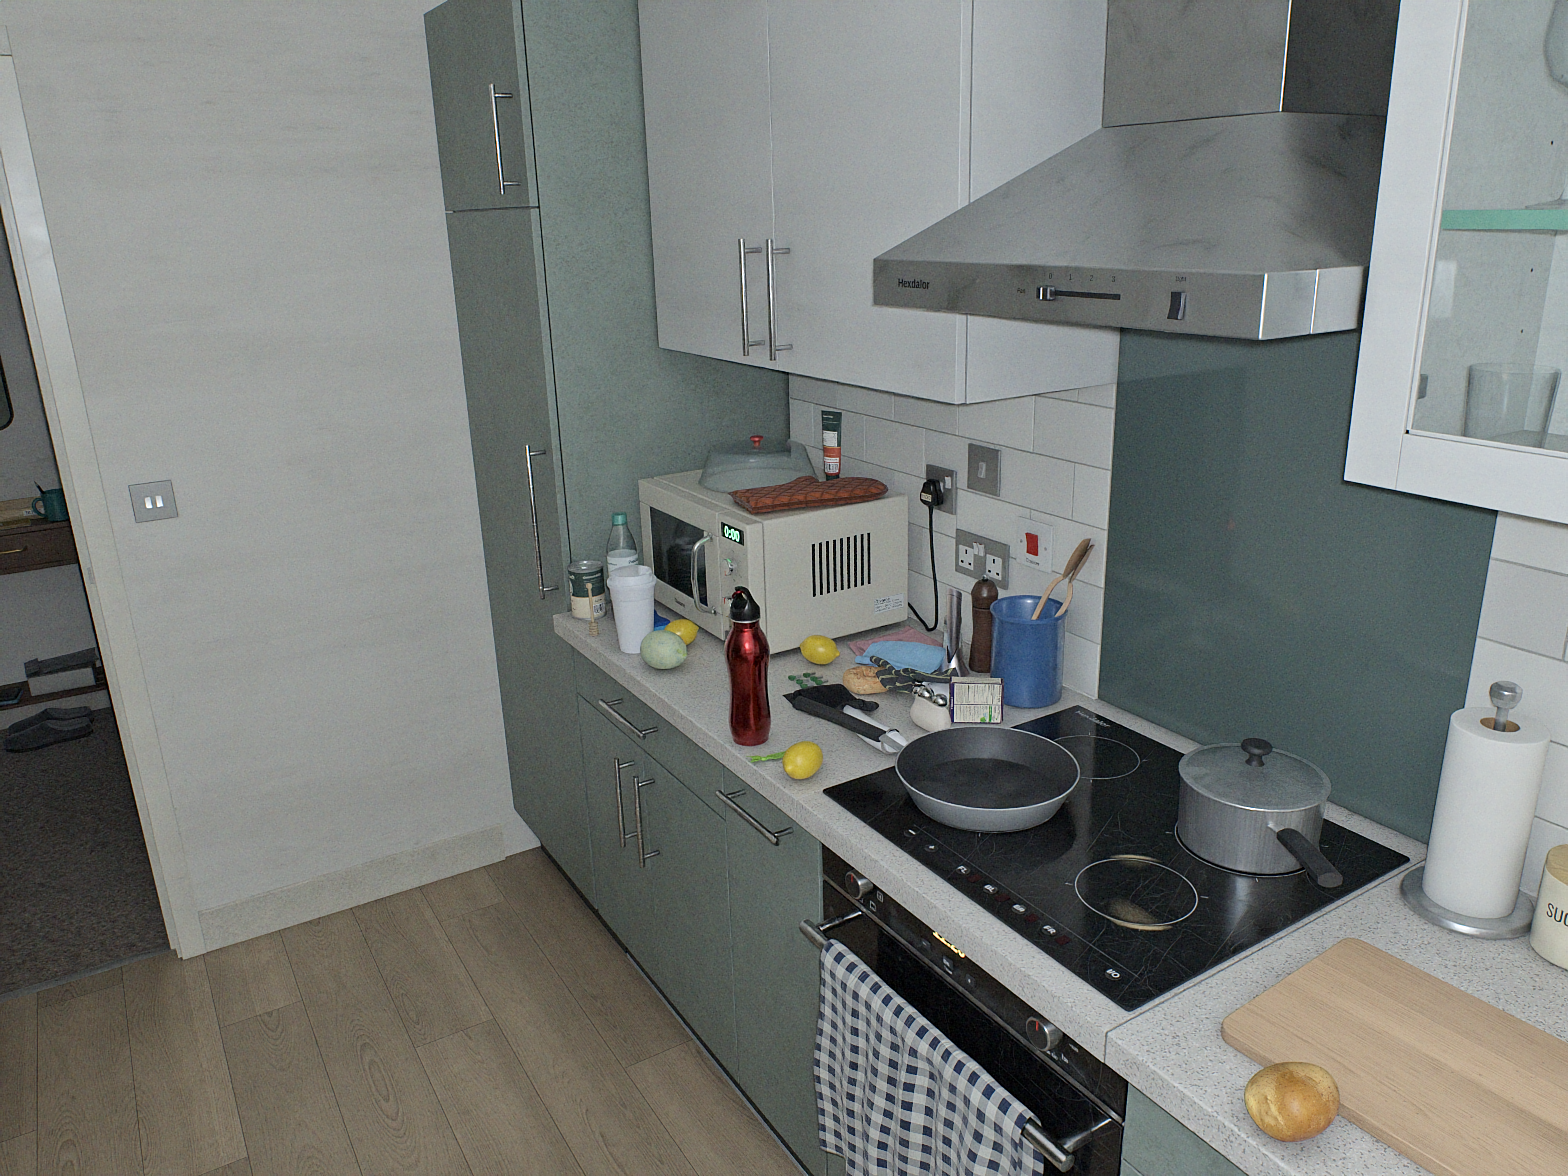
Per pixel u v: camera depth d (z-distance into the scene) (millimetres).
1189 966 1265
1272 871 1427
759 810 1861
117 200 2365
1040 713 1917
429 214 2701
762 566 2103
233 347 2552
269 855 2886
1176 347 1685
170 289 2458
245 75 2429
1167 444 1734
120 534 2526
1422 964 1263
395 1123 2291
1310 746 1618
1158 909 1369
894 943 1584
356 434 2741
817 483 2233
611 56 2230
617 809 2320
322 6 2472
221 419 2576
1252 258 1042
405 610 2914
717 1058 2412
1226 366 1618
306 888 2944
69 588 4174
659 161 2265
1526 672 1339
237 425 2597
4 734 4116
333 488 2744
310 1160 2204
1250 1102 1034
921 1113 1485
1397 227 1051
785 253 1925
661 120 2226
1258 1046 1126
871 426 2376
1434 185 1015
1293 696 1627
